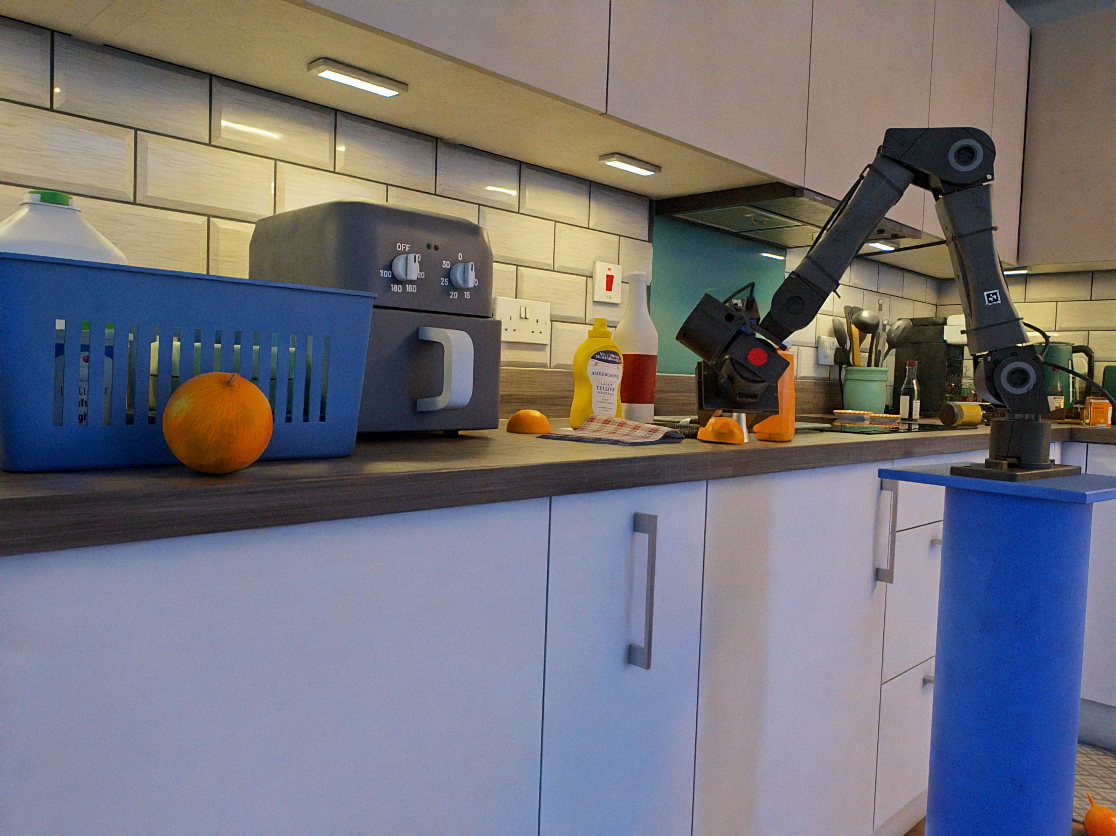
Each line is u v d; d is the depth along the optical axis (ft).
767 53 5.175
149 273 2.326
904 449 5.101
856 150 6.076
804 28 5.467
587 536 3.223
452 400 3.492
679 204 6.307
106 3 3.253
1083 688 7.737
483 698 2.892
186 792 2.180
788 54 5.347
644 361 4.908
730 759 4.044
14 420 2.154
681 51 4.572
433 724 2.744
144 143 3.838
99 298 2.246
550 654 3.116
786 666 4.379
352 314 2.790
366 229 3.417
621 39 4.224
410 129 4.808
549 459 3.032
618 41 4.209
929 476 3.202
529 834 3.092
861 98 6.084
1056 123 8.471
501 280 5.399
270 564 2.308
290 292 2.626
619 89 4.235
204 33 3.515
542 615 3.074
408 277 3.481
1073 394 8.892
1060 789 3.134
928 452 5.370
